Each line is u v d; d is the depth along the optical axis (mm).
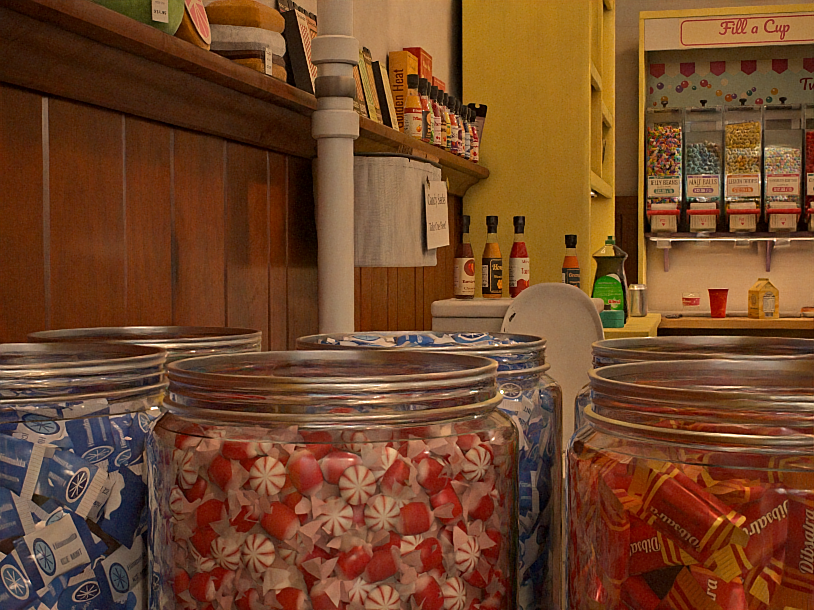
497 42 3500
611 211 4461
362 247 2049
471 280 2726
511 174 3504
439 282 3285
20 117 1250
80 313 1372
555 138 3472
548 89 3472
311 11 2262
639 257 4759
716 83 4968
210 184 1739
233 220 1825
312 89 2055
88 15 1200
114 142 1450
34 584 751
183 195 1649
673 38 4702
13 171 1238
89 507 774
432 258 2260
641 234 4754
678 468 634
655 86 5024
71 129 1350
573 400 2594
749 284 4968
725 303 4561
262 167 1945
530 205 3495
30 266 1271
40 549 754
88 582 777
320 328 1853
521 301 2647
